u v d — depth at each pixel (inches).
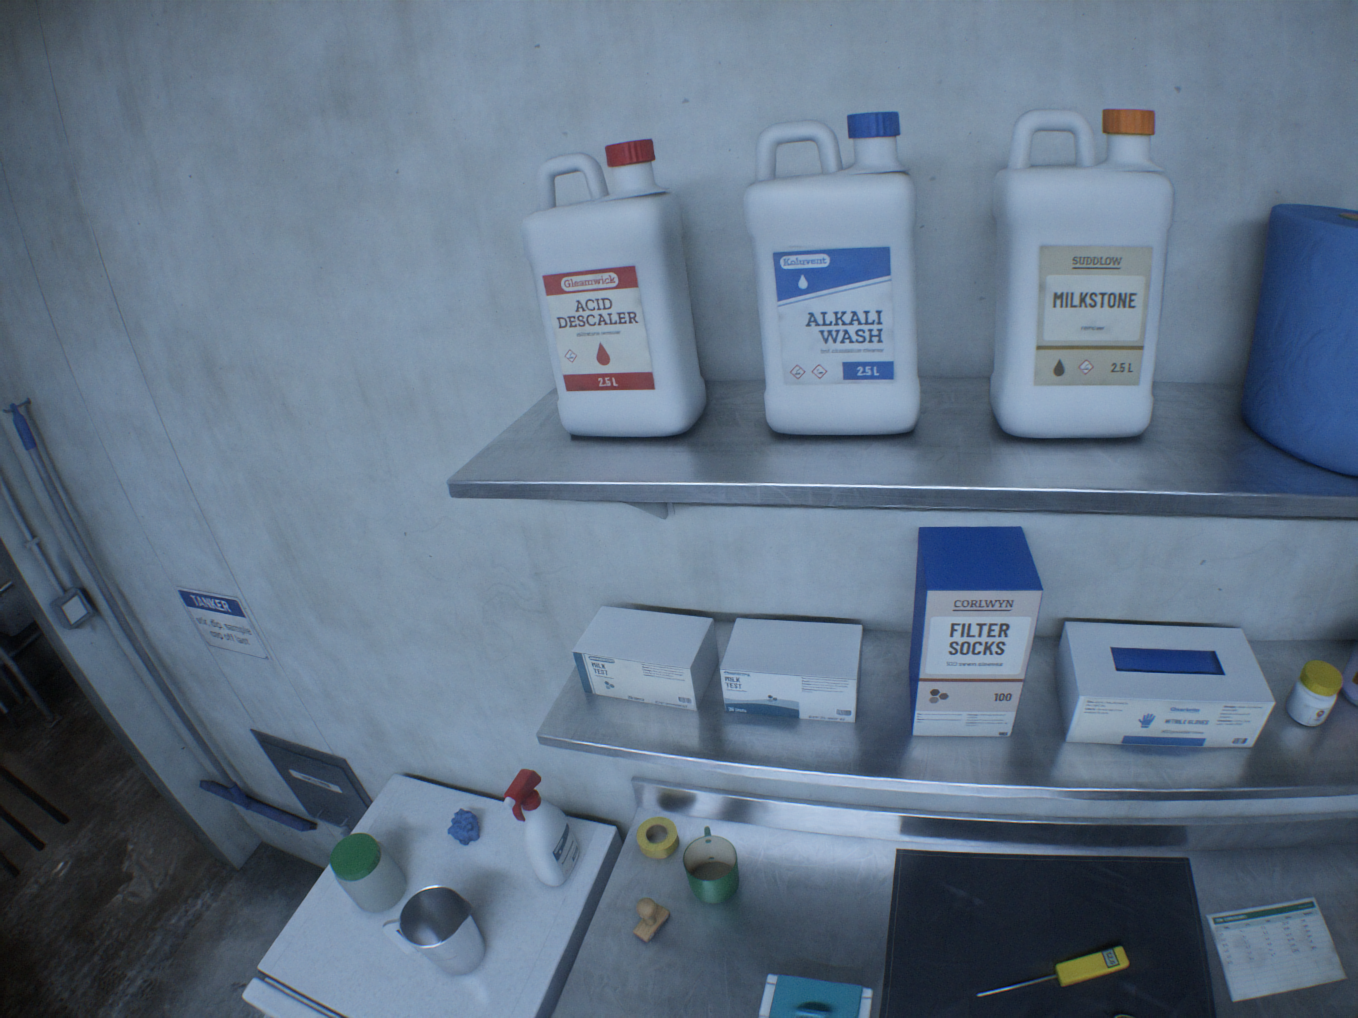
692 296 27.66
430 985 37.61
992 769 24.76
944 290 24.41
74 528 53.88
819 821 42.02
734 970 35.15
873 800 40.29
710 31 21.90
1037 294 17.87
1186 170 19.06
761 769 27.24
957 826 38.70
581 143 25.52
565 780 48.91
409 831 49.29
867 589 32.43
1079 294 17.44
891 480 19.39
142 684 70.78
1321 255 13.96
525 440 26.40
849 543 31.44
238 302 35.05
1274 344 16.69
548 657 41.94
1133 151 15.70
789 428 22.63
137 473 47.58
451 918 40.58
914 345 20.35
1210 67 16.92
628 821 49.44
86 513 54.65
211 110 28.97
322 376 35.90
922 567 25.02
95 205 34.66
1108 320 17.56
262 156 29.67
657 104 23.90
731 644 30.22
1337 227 13.18
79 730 112.20
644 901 37.23
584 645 31.66
